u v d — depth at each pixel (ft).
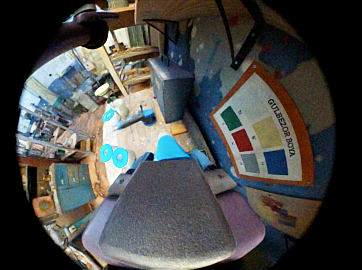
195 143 1.385
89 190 1.926
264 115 0.282
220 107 0.692
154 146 1.274
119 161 0.883
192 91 1.089
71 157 1.949
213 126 0.969
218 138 0.947
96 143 3.439
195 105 1.201
